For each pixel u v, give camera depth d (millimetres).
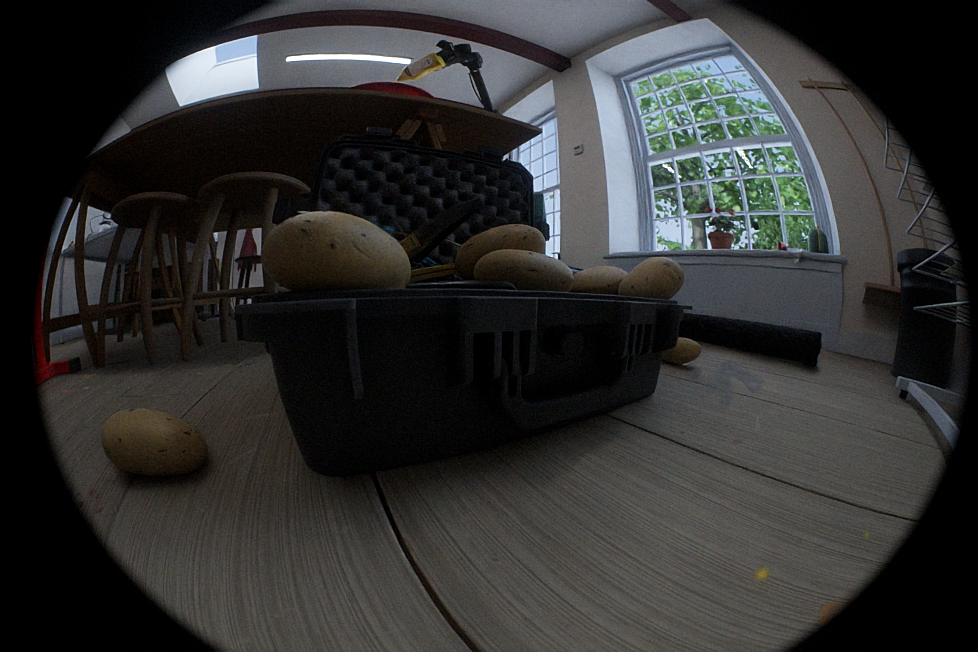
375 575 76
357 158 347
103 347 190
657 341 283
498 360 156
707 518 105
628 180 1604
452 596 70
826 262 590
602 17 559
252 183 361
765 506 97
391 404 156
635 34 669
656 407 280
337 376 137
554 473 171
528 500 143
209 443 142
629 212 1653
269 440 174
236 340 613
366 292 129
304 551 78
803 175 687
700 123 1108
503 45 1063
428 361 163
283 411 233
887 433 91
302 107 346
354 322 113
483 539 109
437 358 165
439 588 74
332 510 116
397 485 150
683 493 133
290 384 128
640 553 91
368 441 153
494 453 198
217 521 71
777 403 253
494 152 472
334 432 141
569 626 52
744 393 301
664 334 275
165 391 206
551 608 63
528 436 221
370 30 660
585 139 1536
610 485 153
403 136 494
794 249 753
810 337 395
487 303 144
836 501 65
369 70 1306
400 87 461
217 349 484
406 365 156
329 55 849
